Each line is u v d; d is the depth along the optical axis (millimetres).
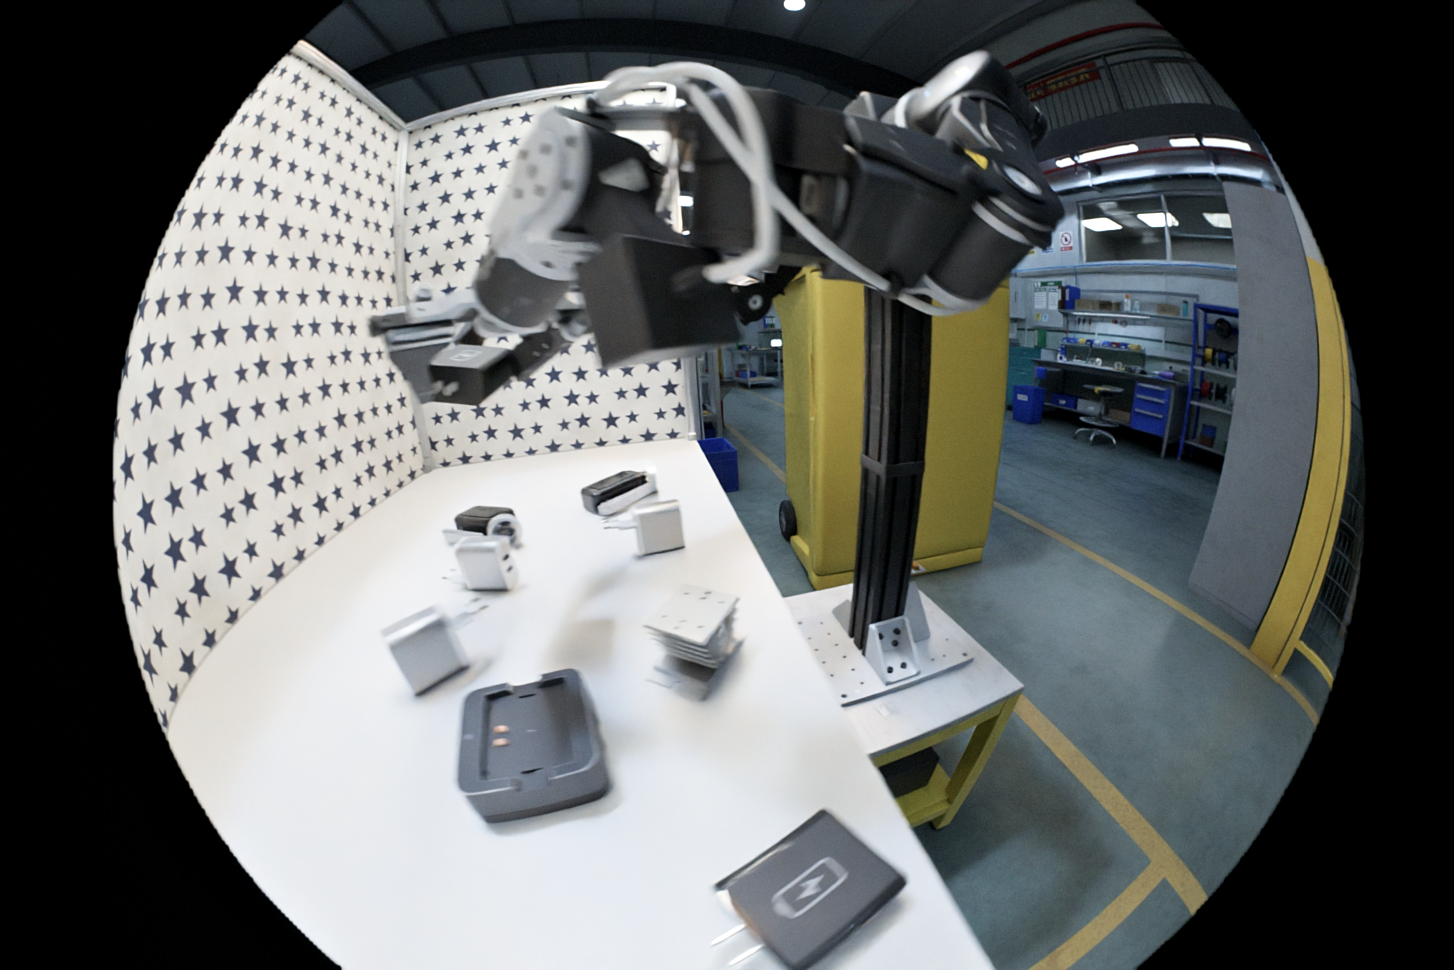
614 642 337
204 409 246
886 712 496
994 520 2042
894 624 571
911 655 554
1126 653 986
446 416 914
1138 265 3119
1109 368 3460
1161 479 2415
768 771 217
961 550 1626
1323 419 388
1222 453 2339
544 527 573
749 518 2271
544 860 155
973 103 200
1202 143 1298
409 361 197
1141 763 614
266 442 387
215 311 237
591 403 994
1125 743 692
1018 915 408
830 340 1256
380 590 400
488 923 110
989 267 183
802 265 212
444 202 738
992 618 1302
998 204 149
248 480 345
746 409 5830
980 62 191
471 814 173
